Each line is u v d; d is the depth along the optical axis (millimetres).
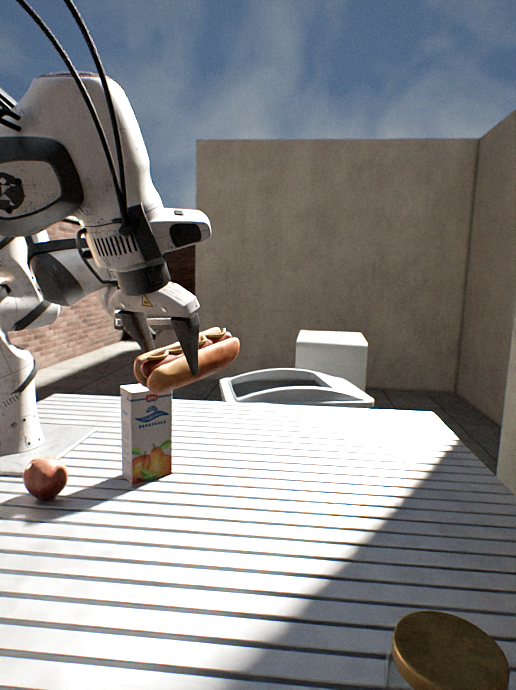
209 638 554
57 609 593
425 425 1381
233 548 735
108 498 888
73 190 424
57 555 710
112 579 657
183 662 517
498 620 594
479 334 4429
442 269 4864
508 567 704
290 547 742
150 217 467
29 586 635
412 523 824
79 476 985
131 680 493
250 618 596
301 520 825
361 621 586
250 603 613
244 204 4983
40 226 437
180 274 9672
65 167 414
